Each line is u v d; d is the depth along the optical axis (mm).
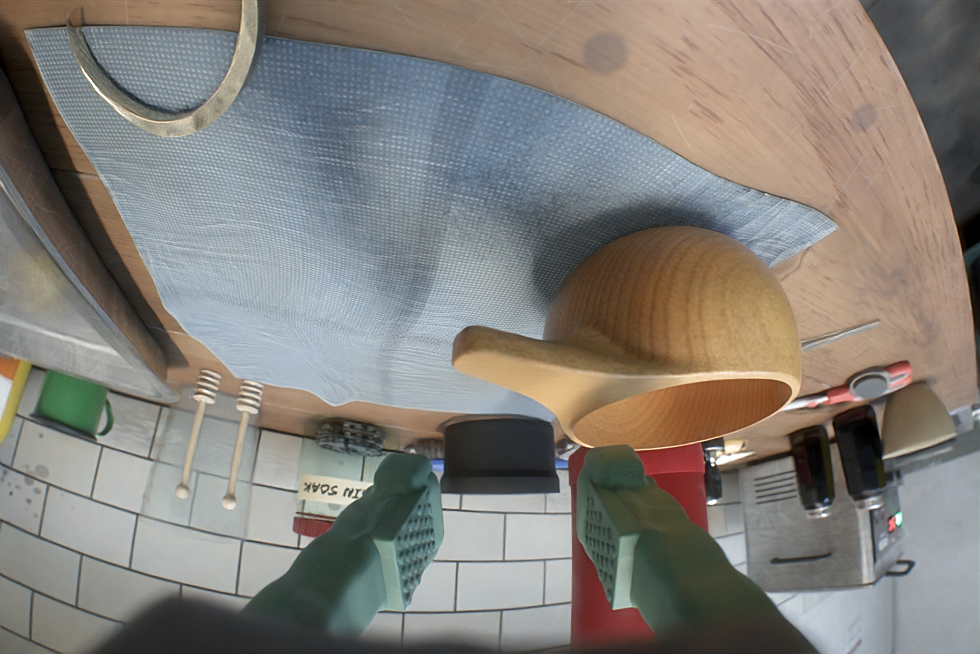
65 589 284
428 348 227
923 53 449
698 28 65
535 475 318
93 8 53
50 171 97
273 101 88
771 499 571
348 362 254
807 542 473
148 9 59
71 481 345
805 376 249
